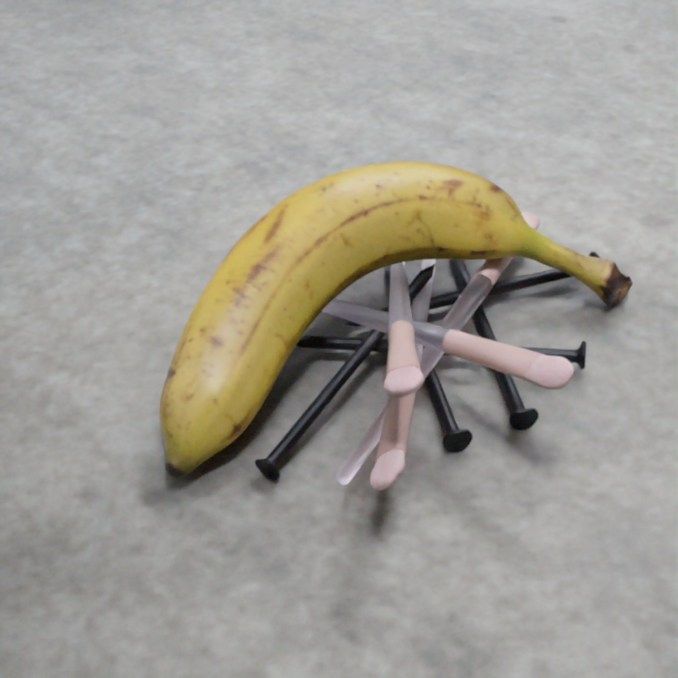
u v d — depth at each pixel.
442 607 0.342
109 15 0.651
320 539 0.363
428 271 0.425
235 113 0.563
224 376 0.376
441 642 0.333
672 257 0.463
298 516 0.370
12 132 0.559
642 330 0.431
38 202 0.512
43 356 0.434
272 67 0.597
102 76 0.597
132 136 0.551
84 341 0.440
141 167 0.530
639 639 0.331
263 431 0.400
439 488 0.377
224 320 0.383
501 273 0.439
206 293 0.390
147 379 0.422
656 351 0.422
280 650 0.333
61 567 0.359
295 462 0.388
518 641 0.332
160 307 0.453
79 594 0.351
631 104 0.554
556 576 0.348
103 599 0.349
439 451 0.389
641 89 0.564
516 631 0.334
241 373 0.378
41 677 0.330
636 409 0.400
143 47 0.620
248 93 0.577
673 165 0.513
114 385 0.420
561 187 0.503
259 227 0.401
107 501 0.379
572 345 0.426
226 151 0.537
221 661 0.331
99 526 0.371
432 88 0.573
